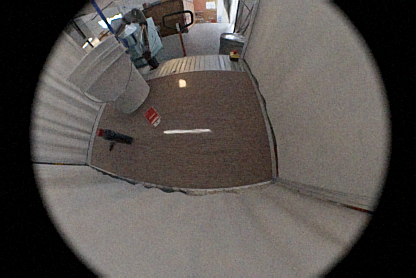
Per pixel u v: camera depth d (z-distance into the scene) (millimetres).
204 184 287
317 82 107
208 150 323
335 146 83
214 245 72
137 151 319
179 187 283
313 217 62
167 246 64
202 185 286
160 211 145
